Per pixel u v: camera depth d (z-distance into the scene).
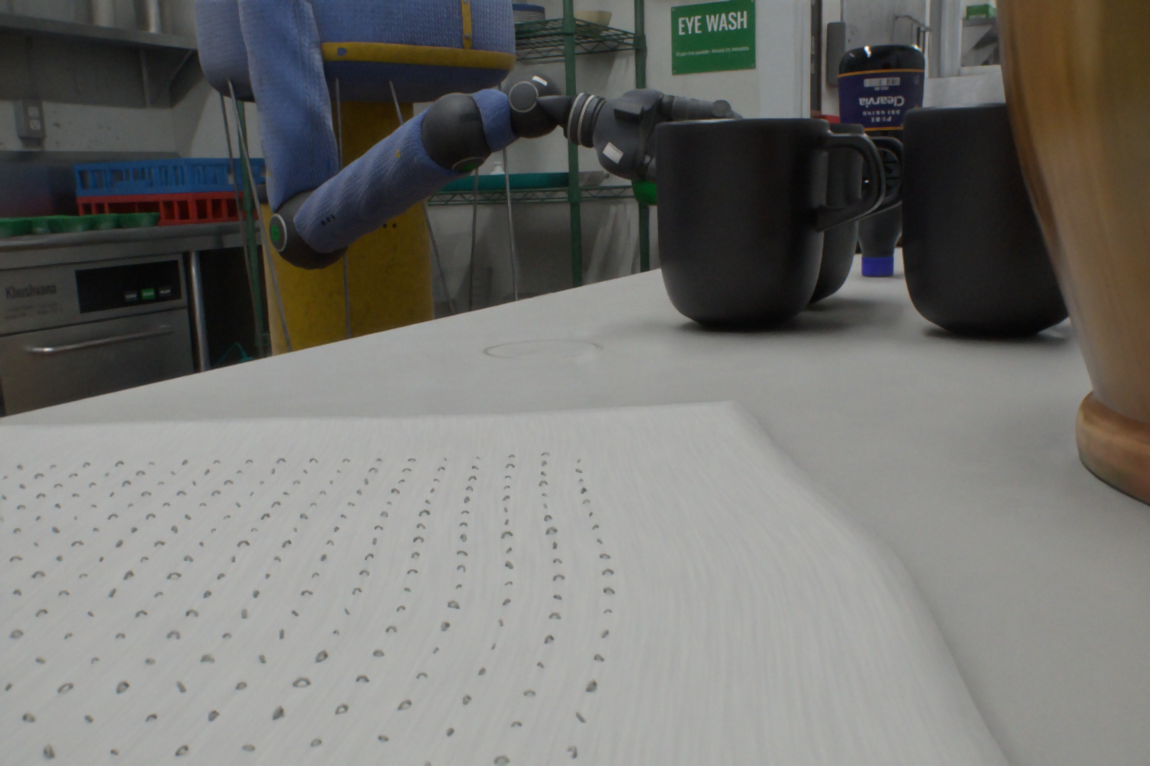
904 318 0.572
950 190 0.473
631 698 0.155
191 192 3.106
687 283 0.538
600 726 0.148
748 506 0.241
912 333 0.519
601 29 2.732
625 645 0.173
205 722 0.154
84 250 2.708
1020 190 0.459
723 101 1.201
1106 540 0.226
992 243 0.467
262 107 1.553
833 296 0.684
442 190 2.869
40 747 0.149
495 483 0.271
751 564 0.205
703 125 0.512
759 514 0.235
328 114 1.588
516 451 0.299
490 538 0.230
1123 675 0.167
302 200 1.564
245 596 0.202
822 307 0.630
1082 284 0.256
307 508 0.256
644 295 0.727
